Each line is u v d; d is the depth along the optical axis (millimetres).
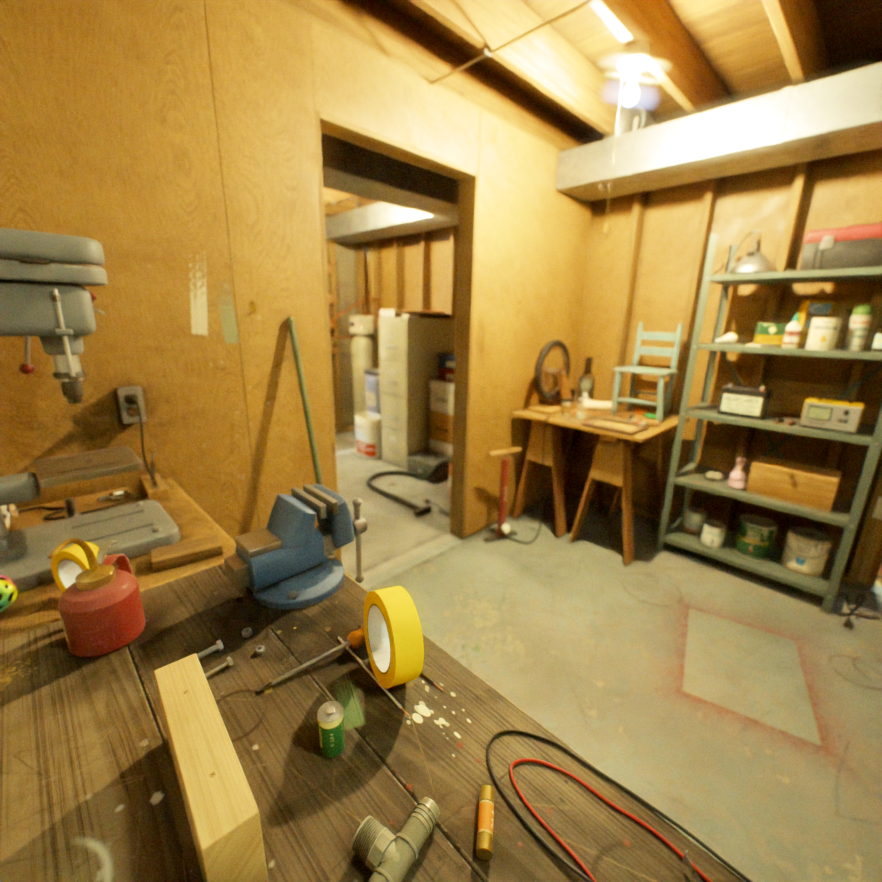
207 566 910
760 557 2307
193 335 1386
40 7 1019
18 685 518
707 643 1836
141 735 460
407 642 487
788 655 1780
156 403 1353
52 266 788
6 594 744
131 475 1345
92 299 953
